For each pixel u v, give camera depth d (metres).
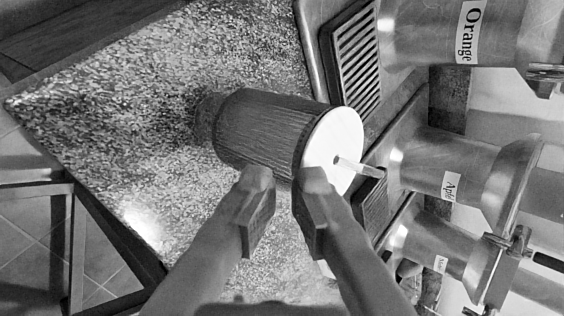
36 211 0.965
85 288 1.152
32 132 0.183
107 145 0.216
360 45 0.358
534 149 0.463
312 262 0.497
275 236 0.399
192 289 0.103
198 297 0.102
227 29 0.260
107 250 1.173
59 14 0.836
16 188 0.799
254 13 0.275
